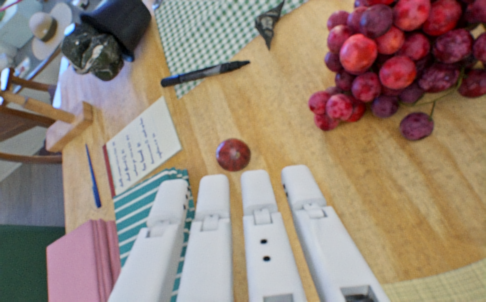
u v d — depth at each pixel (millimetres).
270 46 370
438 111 259
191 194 369
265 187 123
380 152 274
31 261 1388
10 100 453
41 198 2254
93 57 446
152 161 419
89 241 386
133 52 487
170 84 426
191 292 77
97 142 512
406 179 257
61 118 517
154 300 77
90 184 490
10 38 1990
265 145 339
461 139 245
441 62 230
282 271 80
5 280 1265
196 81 424
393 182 262
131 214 359
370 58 211
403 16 200
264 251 88
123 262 346
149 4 543
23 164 2551
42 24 1730
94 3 1665
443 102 258
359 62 212
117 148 469
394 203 257
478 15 201
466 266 221
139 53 518
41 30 1737
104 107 529
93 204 472
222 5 418
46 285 1392
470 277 218
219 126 381
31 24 1747
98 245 390
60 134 544
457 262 225
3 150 2353
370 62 214
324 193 290
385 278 246
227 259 88
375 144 278
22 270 1337
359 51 208
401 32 212
